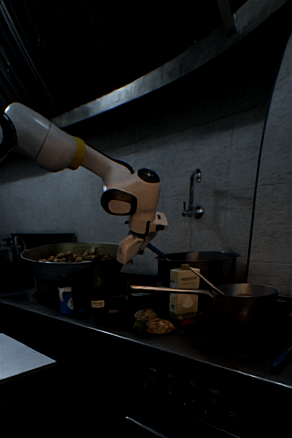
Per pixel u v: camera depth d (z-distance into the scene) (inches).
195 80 60.36
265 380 35.10
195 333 48.14
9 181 120.48
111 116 75.43
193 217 72.18
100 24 61.48
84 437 69.99
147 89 63.08
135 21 58.52
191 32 56.92
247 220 64.16
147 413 51.55
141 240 46.02
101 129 83.54
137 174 39.24
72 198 98.60
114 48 62.74
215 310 46.13
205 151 66.27
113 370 54.06
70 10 64.47
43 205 109.82
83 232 99.29
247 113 59.52
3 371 39.54
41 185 107.58
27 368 39.96
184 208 67.81
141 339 48.17
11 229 128.94
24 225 121.49
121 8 58.59
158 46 58.78
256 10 50.40
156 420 50.50
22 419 90.30
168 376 45.54
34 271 70.89
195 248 73.93
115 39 61.62
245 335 45.18
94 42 64.12
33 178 109.62
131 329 52.67
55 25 66.32
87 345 57.38
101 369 56.39
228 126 62.08
